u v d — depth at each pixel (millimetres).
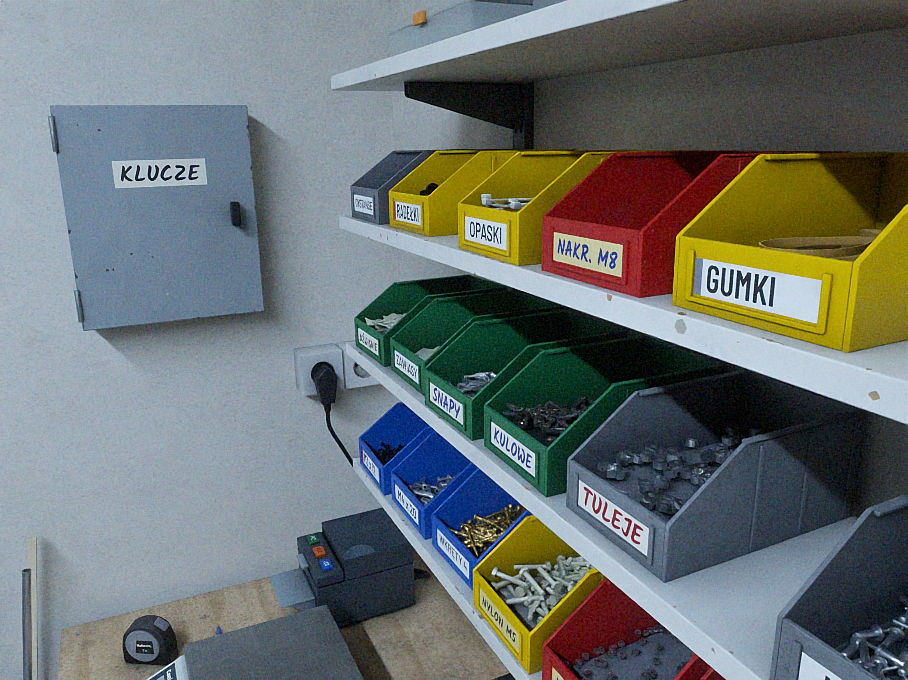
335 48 1106
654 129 616
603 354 616
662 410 504
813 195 393
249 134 1015
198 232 1015
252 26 1047
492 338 699
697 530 403
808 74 474
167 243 1000
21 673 1113
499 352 707
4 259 978
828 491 449
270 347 1169
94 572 1127
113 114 935
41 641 1115
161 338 1092
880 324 286
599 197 476
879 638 332
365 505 1313
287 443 1220
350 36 1111
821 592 324
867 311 280
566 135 735
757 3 328
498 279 512
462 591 660
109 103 990
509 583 631
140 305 1003
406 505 787
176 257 1009
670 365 602
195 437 1149
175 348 1104
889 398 254
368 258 1207
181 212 999
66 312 1027
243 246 1046
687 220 387
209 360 1131
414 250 652
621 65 598
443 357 680
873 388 259
